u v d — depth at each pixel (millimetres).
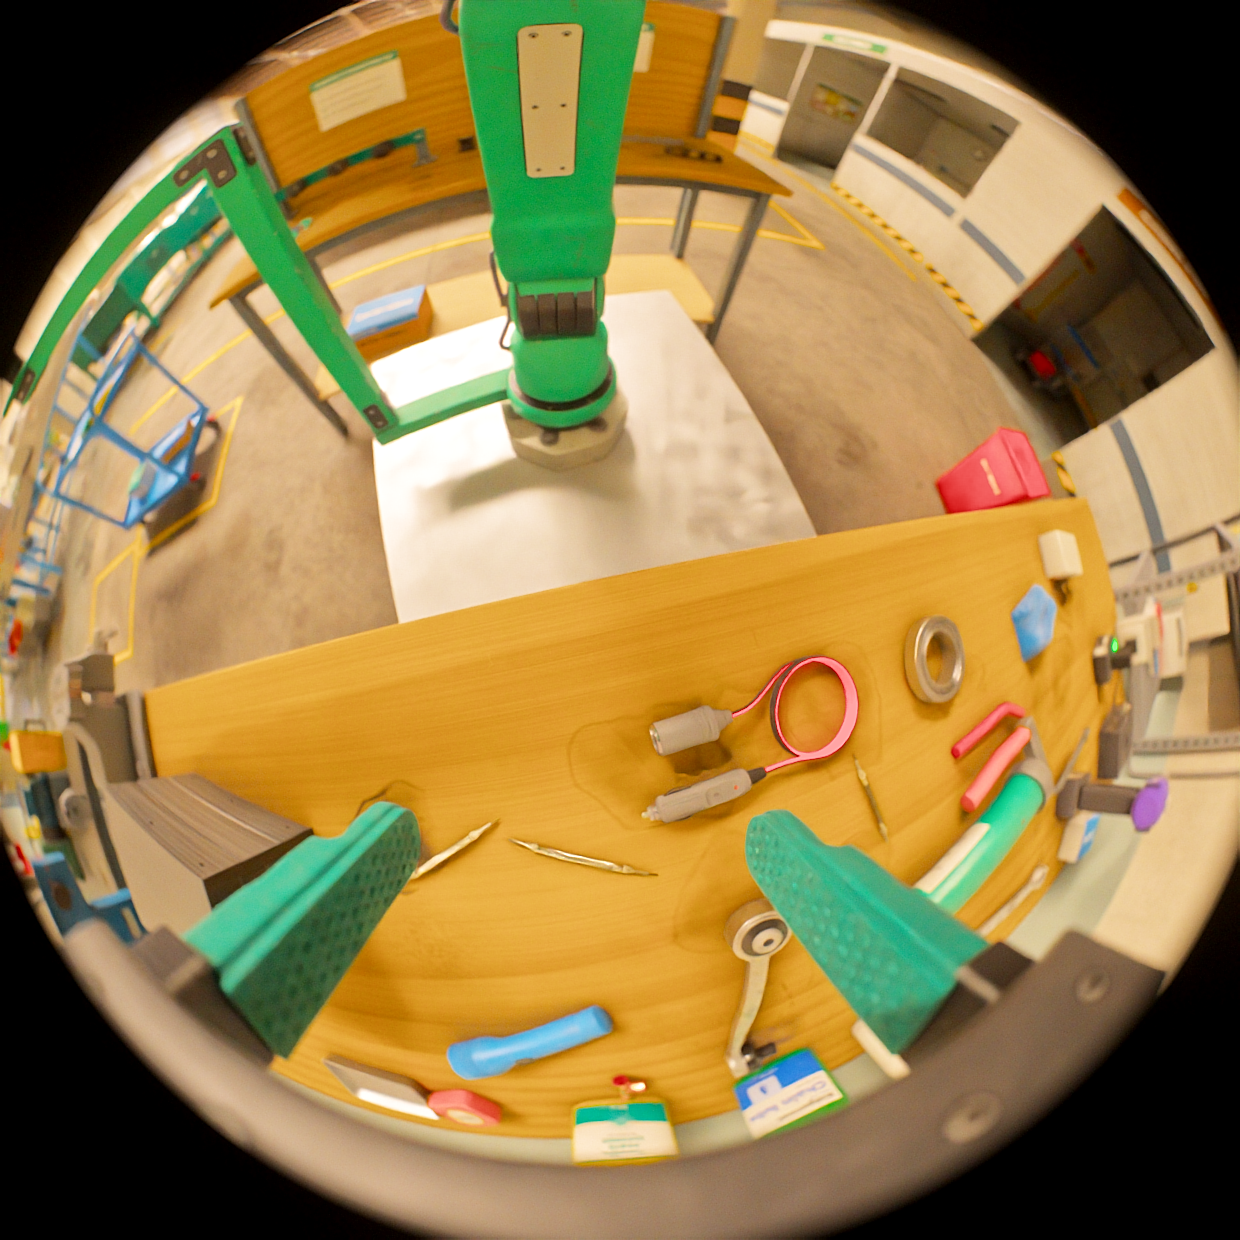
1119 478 960
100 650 149
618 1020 203
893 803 258
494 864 227
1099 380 1748
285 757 220
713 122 1229
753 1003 193
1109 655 288
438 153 528
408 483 466
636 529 481
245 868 125
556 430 445
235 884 110
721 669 266
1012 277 1101
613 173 133
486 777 239
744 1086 168
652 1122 131
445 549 454
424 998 189
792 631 276
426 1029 178
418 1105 126
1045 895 249
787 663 267
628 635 265
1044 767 220
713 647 269
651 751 252
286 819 208
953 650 272
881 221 1959
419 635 251
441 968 200
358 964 187
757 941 196
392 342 1006
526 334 295
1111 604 370
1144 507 781
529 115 76
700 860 240
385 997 182
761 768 245
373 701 239
